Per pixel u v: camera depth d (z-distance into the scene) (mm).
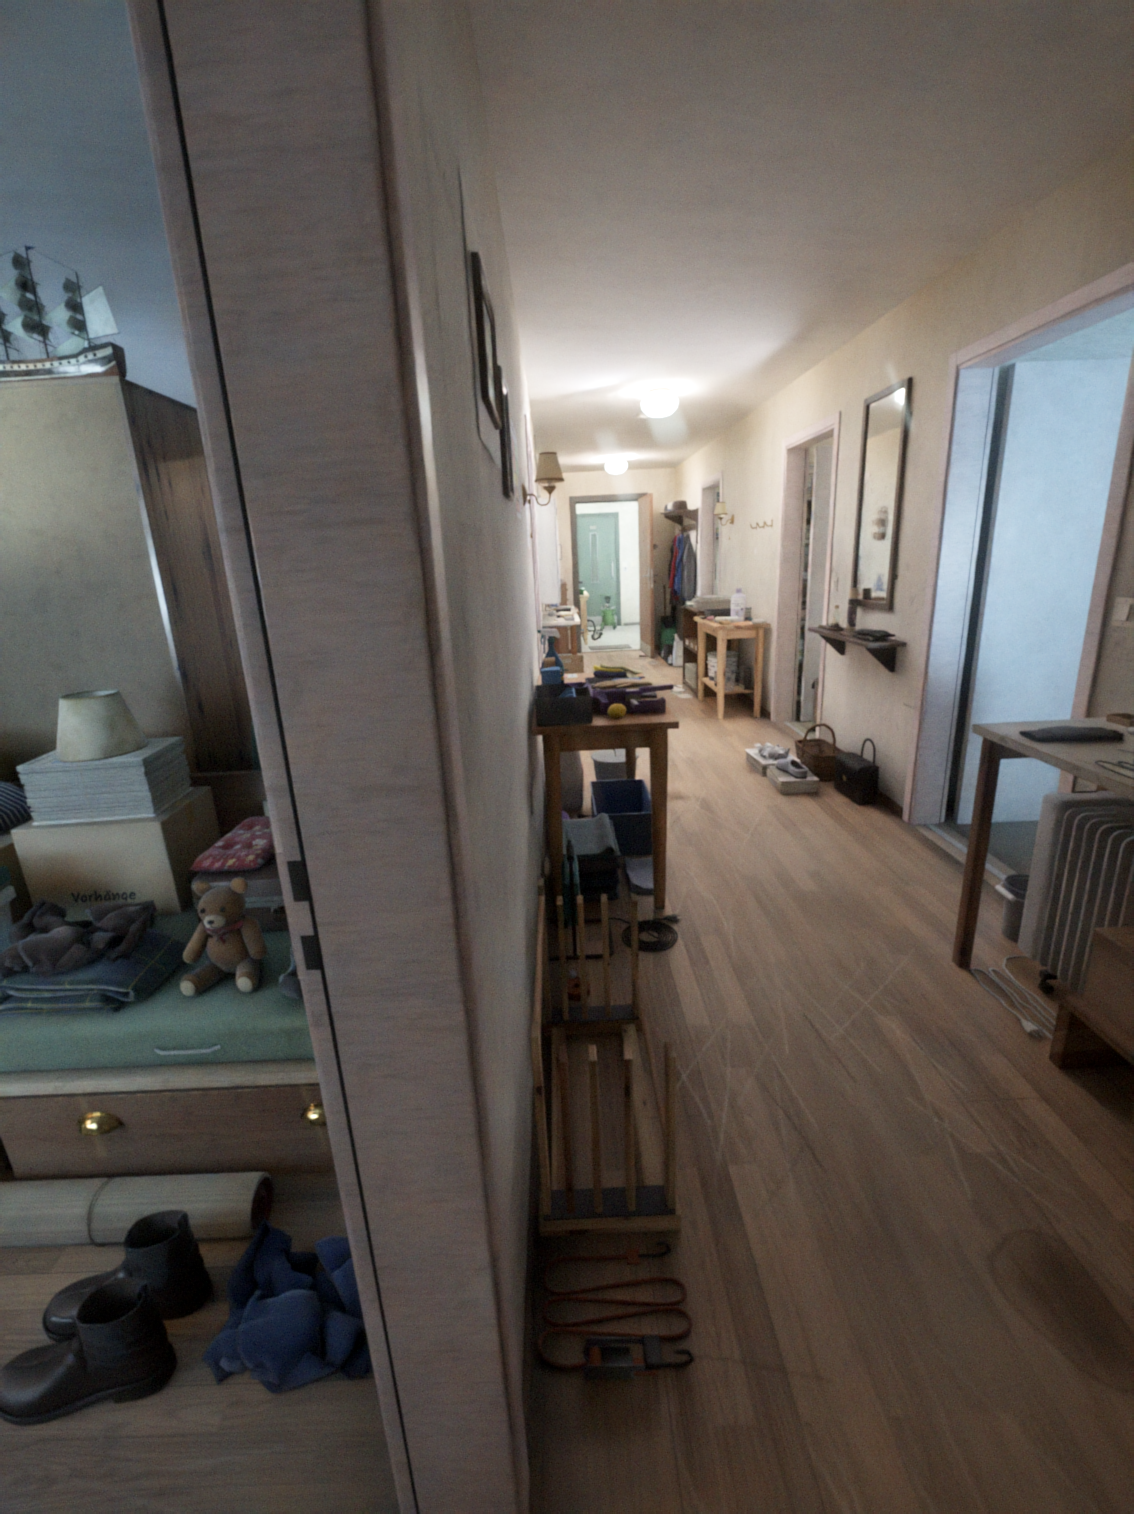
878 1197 1409
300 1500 988
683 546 7841
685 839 3215
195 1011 1452
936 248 2537
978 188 2110
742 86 1594
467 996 696
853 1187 1434
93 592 2049
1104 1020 1603
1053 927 1971
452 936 656
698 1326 1190
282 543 550
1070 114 1751
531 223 2208
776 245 2454
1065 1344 1133
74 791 1791
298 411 522
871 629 3521
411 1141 727
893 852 2975
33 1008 1460
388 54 483
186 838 1918
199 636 2249
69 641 2090
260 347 509
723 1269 1283
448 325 817
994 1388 1079
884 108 1698
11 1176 1525
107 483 1961
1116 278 1920
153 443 2035
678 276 2693
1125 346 2816
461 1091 709
